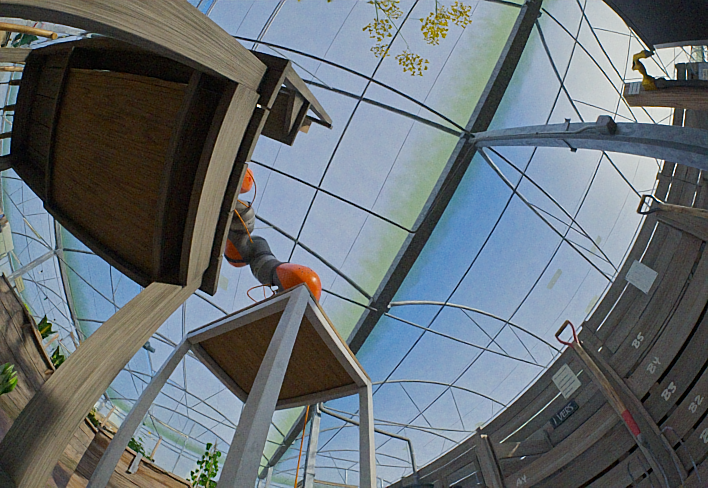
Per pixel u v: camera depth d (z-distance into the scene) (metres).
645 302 1.098
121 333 0.253
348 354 0.613
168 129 0.310
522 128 1.243
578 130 0.756
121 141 0.305
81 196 0.337
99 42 0.191
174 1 0.099
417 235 2.399
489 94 1.845
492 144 1.697
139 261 0.405
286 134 0.656
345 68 1.700
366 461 0.427
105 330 0.235
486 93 1.865
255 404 0.255
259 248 1.113
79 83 0.224
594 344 1.473
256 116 0.394
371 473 0.396
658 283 1.011
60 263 2.494
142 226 0.375
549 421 1.522
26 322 0.574
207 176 0.346
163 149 0.323
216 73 0.245
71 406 0.120
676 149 0.289
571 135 0.787
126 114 0.285
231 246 1.040
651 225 1.171
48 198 0.308
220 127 0.312
